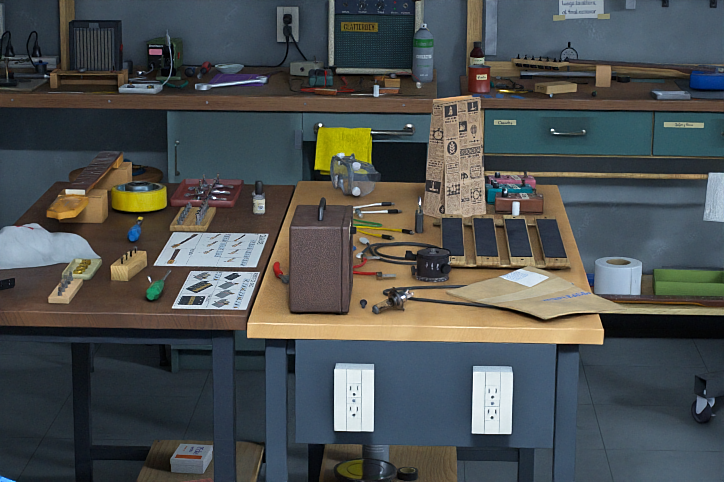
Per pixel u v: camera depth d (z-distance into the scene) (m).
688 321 6.377
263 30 6.201
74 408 4.642
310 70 5.899
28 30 6.232
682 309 5.900
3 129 6.315
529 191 4.346
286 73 6.080
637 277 6.016
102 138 6.309
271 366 3.396
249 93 5.657
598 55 6.177
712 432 5.339
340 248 3.363
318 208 3.403
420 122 5.626
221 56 6.227
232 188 4.479
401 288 3.576
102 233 4.029
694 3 6.124
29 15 6.220
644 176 5.812
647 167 6.258
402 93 5.679
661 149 5.773
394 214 4.237
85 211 4.118
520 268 3.753
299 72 6.004
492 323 3.354
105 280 3.634
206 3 6.188
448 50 6.193
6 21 6.228
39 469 5.002
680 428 5.372
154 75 6.015
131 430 5.320
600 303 3.481
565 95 5.796
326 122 5.637
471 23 6.143
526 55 6.061
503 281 3.607
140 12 6.204
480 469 5.030
